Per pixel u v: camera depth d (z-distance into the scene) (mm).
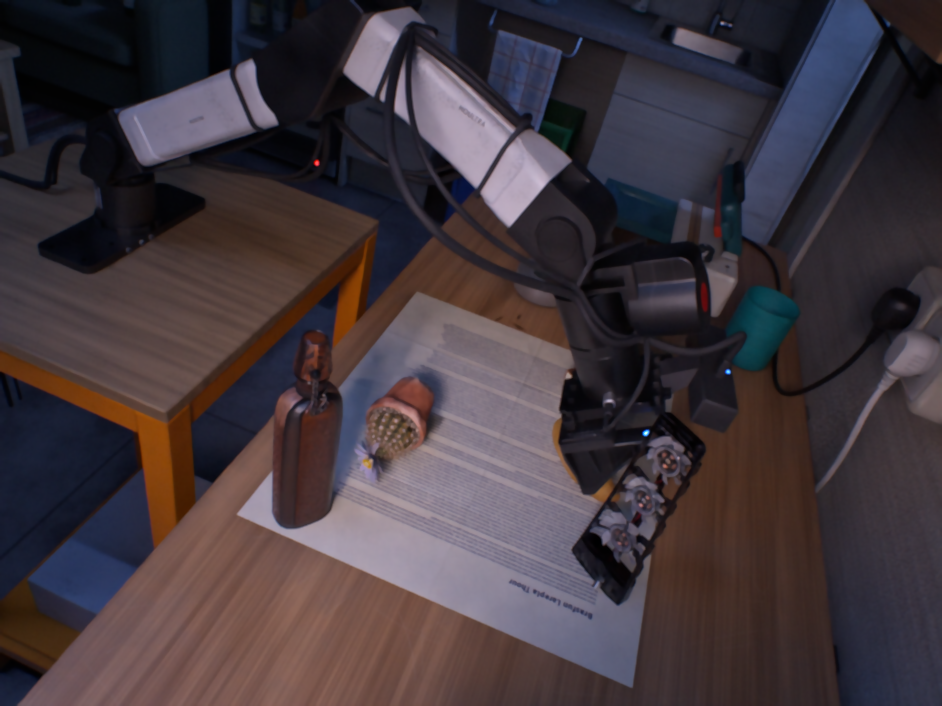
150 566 507
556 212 507
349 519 580
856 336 904
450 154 530
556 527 625
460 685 492
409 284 877
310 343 456
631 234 1147
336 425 509
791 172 2186
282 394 488
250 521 557
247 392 1831
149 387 600
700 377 555
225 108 601
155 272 726
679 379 580
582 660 528
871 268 941
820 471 854
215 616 490
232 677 460
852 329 925
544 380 788
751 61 2369
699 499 696
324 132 649
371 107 2610
